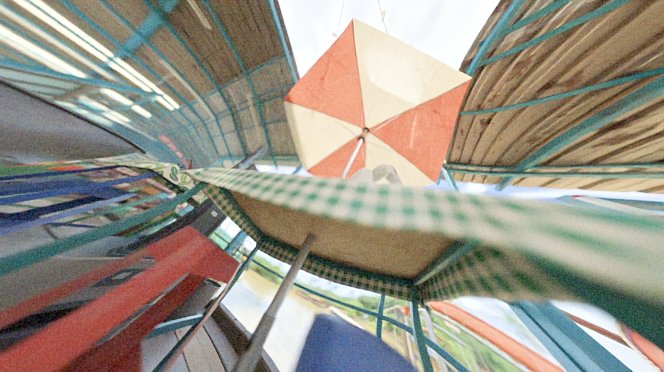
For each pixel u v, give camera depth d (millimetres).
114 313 256
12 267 343
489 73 1335
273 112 2818
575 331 684
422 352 429
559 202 194
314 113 1656
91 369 381
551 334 704
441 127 1135
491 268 272
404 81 1054
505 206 193
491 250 271
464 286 333
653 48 1202
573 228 162
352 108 1539
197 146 5114
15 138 742
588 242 151
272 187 356
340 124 1581
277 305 380
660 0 1137
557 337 693
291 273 471
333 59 1103
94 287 560
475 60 1259
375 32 860
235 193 683
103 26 2790
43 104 762
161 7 2054
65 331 244
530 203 194
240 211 792
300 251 547
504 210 187
